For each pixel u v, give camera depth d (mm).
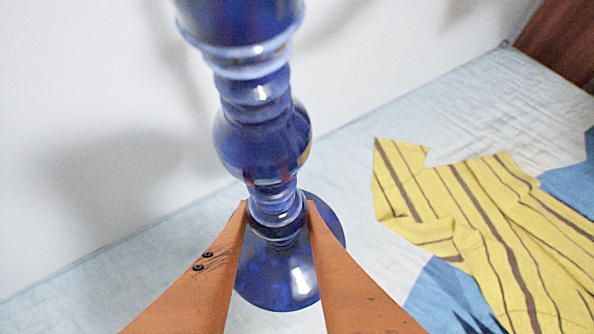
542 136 682
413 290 481
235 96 66
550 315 461
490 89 760
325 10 402
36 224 380
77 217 411
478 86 764
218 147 83
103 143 352
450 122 689
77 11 249
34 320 427
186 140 426
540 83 786
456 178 602
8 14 226
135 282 463
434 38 624
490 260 507
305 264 177
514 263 502
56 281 457
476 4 623
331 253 108
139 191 445
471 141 661
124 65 302
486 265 501
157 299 83
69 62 272
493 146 657
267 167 81
